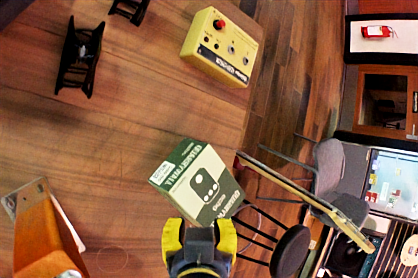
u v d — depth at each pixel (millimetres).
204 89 429
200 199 367
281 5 1774
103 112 320
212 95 443
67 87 274
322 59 2320
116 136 337
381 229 2005
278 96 1846
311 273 2470
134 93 347
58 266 170
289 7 1851
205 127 441
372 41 2459
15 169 243
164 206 405
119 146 342
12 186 240
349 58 2682
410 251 1573
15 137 241
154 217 394
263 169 804
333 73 2542
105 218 337
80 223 310
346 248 1934
